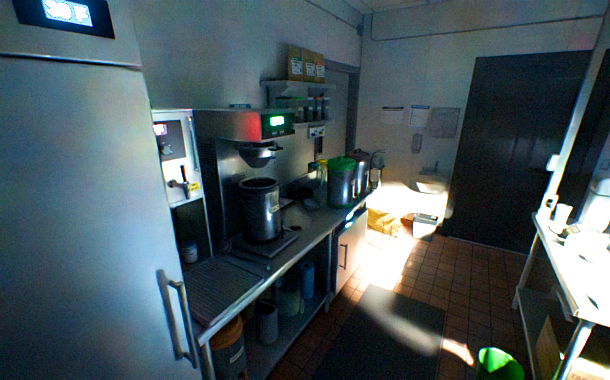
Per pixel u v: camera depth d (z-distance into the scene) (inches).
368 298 95.97
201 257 58.13
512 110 110.36
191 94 60.86
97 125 22.44
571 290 49.08
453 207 132.96
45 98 19.46
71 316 23.39
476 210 128.48
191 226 58.75
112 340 26.81
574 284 50.63
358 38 130.39
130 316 27.94
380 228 136.80
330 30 106.94
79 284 23.46
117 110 23.49
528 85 105.66
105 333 26.11
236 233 66.69
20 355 20.93
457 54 114.60
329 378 68.48
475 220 130.00
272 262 57.22
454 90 118.94
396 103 133.56
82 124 21.57
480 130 118.25
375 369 70.78
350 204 86.25
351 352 75.57
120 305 26.85
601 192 65.46
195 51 59.77
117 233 25.35
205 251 58.64
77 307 23.66
